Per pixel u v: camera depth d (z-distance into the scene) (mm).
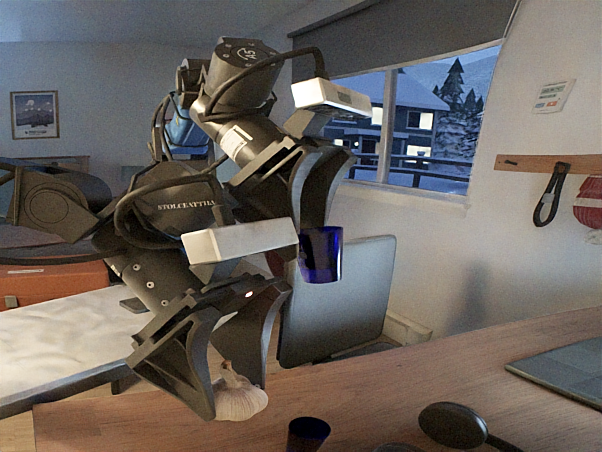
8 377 595
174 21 2670
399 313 2012
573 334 721
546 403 506
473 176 1460
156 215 320
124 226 321
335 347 1138
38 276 1411
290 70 2552
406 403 537
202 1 2238
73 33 2959
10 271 1462
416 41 1569
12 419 1465
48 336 736
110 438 496
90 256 323
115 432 508
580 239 1147
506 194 1364
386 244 1112
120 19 2624
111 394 1650
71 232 328
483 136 1407
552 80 1159
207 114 352
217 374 1797
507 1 1232
